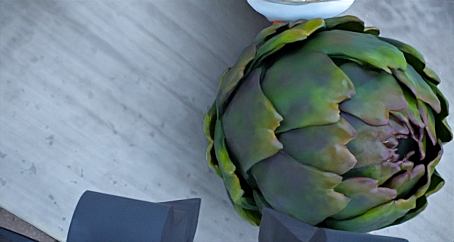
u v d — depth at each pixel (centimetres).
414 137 26.0
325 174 25.2
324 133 25.3
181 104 32.6
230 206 33.7
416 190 26.9
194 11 33.0
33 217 29.5
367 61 26.1
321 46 27.2
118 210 15.2
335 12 31.2
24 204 29.3
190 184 32.7
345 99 25.3
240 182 31.2
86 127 30.6
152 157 31.9
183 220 18.6
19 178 29.2
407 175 25.7
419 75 27.9
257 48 29.0
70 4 30.4
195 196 32.8
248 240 34.1
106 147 31.0
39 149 29.6
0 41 29.0
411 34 39.0
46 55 29.9
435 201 39.5
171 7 32.5
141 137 31.7
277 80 27.1
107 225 15.0
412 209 28.1
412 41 39.0
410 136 27.2
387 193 25.8
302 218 27.2
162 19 32.3
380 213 26.2
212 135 30.8
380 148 25.3
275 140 25.8
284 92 26.4
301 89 26.1
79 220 15.0
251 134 26.6
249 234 34.1
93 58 30.8
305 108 25.6
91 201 15.4
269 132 26.1
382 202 26.1
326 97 25.5
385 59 26.6
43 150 29.7
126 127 31.4
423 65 28.5
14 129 29.2
